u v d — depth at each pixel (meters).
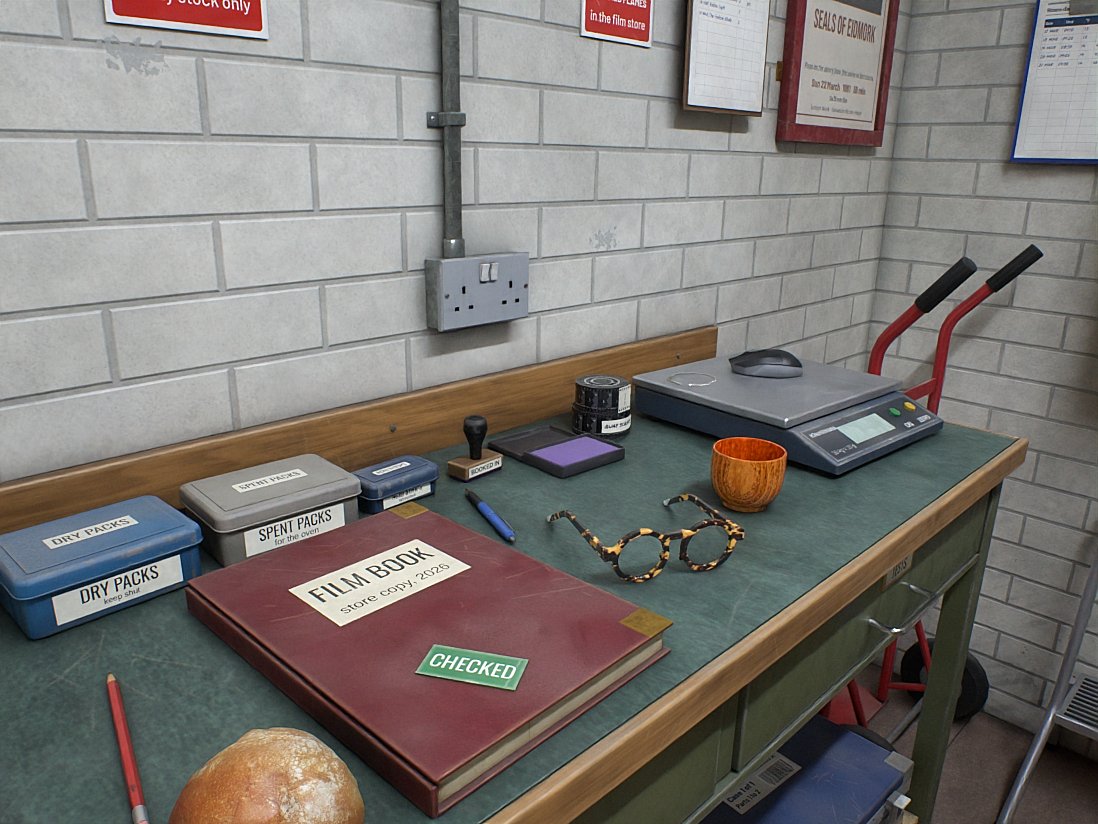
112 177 0.719
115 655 0.601
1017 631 1.842
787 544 0.795
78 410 0.743
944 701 1.230
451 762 0.463
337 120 0.859
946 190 1.758
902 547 0.828
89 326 0.734
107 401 0.760
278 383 0.881
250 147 0.800
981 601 1.888
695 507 0.878
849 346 1.889
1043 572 1.776
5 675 0.574
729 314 1.490
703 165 1.331
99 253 0.725
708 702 0.595
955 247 1.770
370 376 0.964
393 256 0.948
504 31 0.986
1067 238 1.613
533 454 0.990
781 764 1.245
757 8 1.287
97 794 0.468
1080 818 1.616
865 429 1.039
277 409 0.888
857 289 1.850
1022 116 1.598
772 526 0.834
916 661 1.918
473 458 0.951
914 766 1.288
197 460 0.817
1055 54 1.536
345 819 0.409
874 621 0.879
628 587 0.711
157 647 0.612
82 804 0.460
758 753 0.751
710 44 1.223
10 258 0.677
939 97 1.728
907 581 0.944
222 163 0.784
